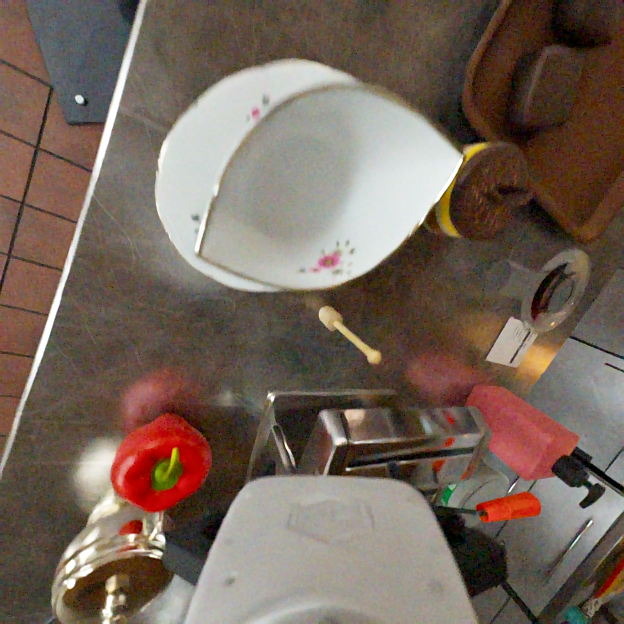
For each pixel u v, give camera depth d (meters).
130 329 0.291
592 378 1.608
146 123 0.240
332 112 0.233
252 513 0.145
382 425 0.286
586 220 0.482
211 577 0.110
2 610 0.351
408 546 0.123
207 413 0.358
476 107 0.338
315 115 0.236
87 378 0.293
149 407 0.327
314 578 0.105
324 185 0.280
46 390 0.284
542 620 1.490
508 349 0.545
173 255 0.280
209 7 0.230
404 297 0.408
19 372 1.069
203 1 0.228
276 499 0.156
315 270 0.267
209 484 0.399
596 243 0.522
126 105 0.232
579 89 0.383
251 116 0.254
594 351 1.631
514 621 1.566
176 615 0.466
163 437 0.286
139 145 0.243
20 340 1.035
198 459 0.299
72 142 0.904
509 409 0.493
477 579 0.146
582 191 0.455
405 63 0.297
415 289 0.411
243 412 0.377
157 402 0.329
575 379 1.659
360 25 0.271
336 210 0.291
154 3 0.219
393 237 0.255
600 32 0.329
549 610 1.480
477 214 0.303
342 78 0.264
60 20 0.801
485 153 0.280
